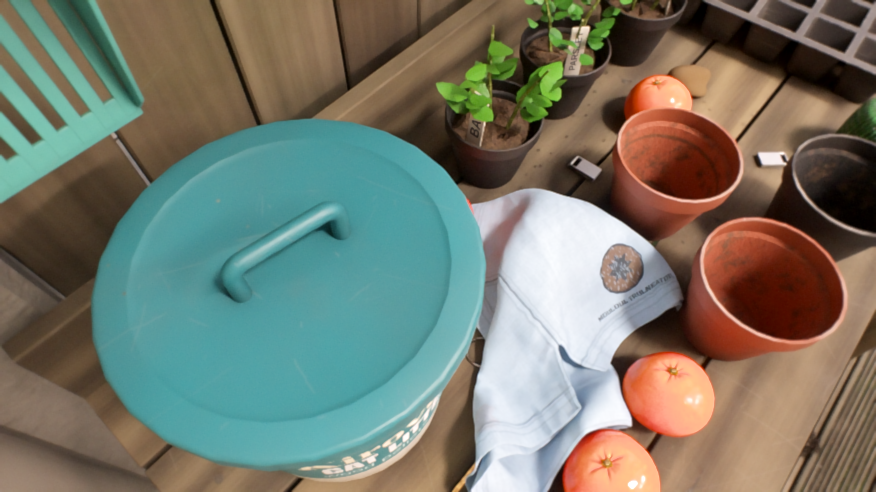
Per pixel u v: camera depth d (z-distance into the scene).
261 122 0.484
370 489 0.415
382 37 0.539
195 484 0.415
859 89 0.610
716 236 0.446
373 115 0.521
